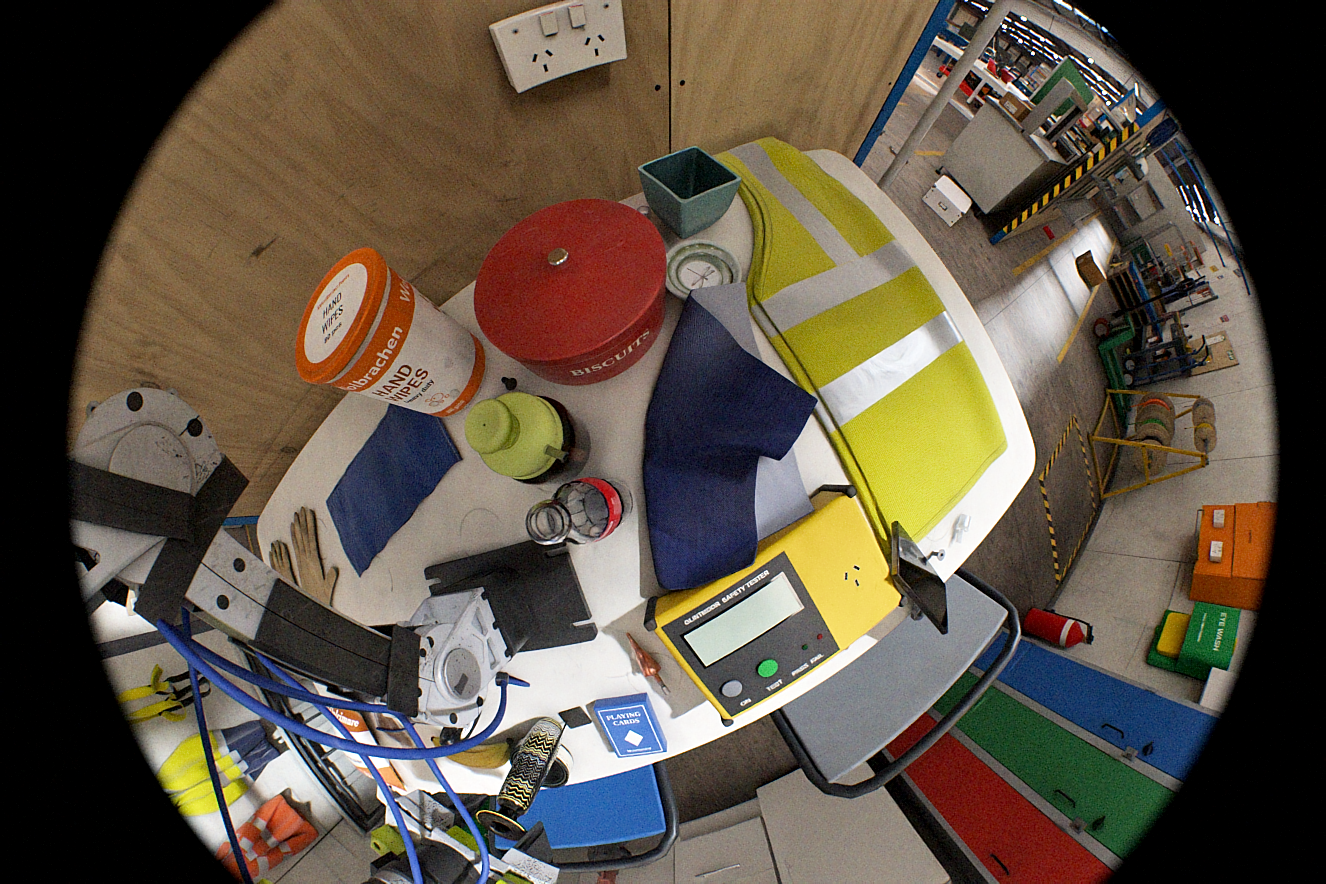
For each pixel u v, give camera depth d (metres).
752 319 0.341
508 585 0.279
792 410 0.328
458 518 0.324
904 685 0.335
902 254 0.321
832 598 0.258
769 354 0.338
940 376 0.327
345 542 0.312
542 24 0.090
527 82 0.142
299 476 0.326
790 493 0.320
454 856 0.072
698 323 0.295
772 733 0.987
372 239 0.212
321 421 0.363
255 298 0.133
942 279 0.351
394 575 0.317
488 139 0.200
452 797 0.092
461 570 0.309
